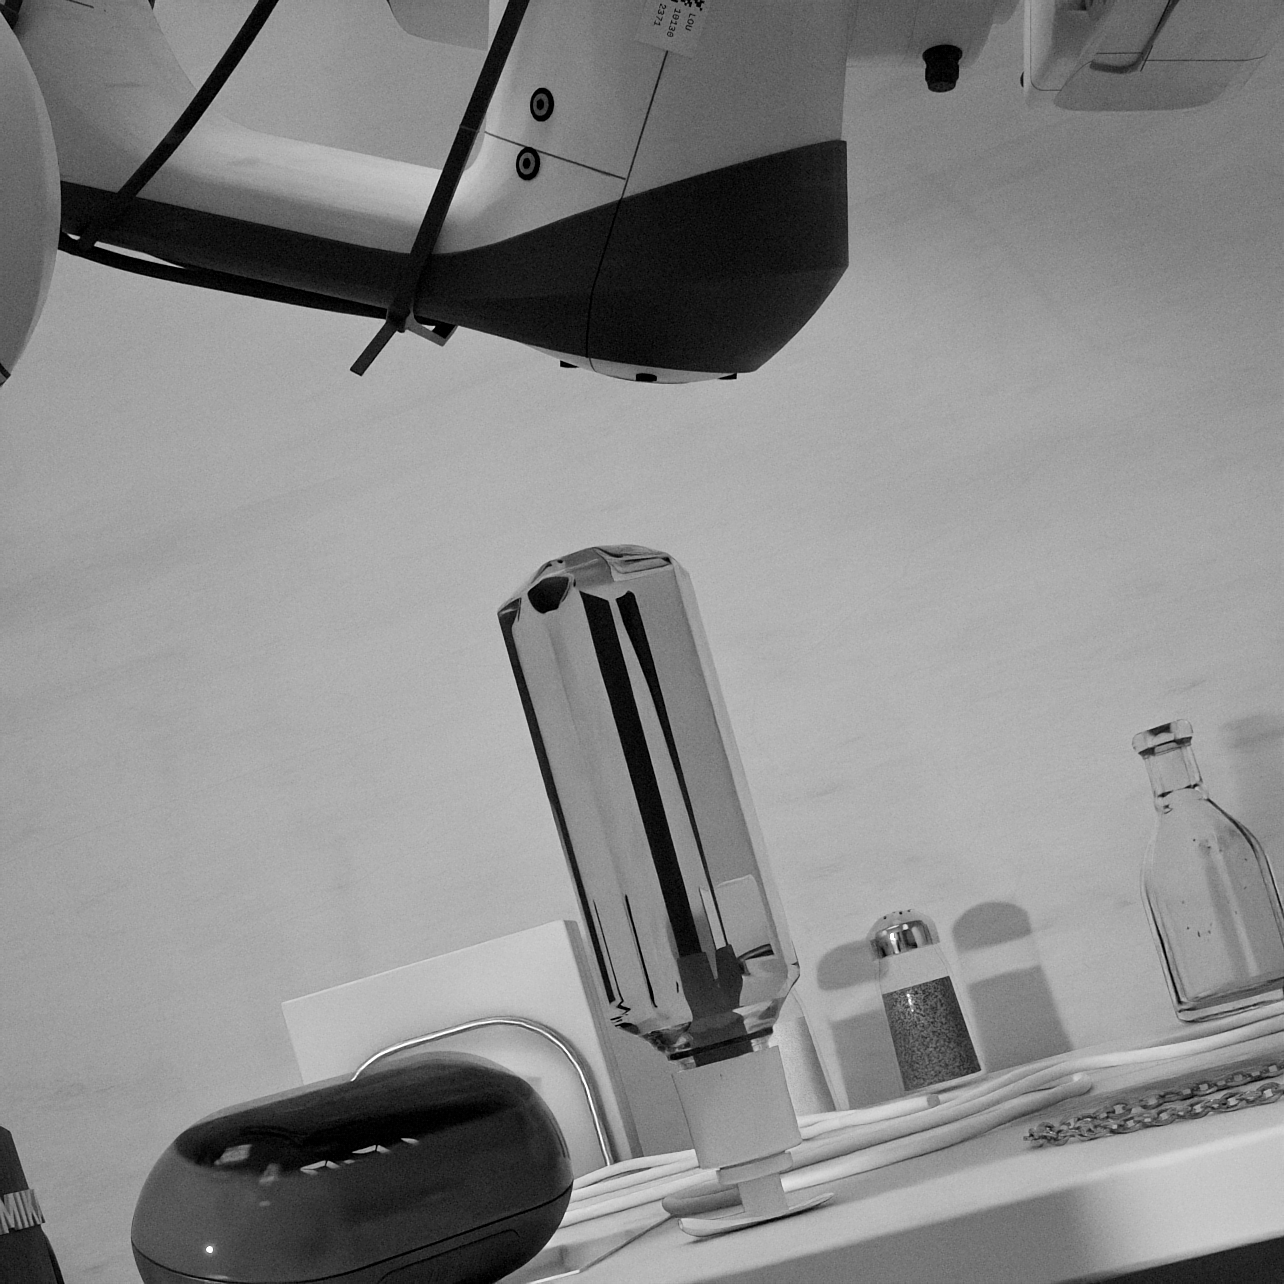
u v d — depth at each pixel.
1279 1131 0.559
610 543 1.305
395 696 1.345
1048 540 1.239
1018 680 1.247
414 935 1.348
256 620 1.366
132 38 0.712
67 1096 1.414
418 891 1.346
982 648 1.251
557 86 0.644
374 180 0.686
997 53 1.235
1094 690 1.236
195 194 0.697
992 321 1.242
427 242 0.676
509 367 1.317
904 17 0.722
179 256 0.712
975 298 1.244
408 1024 1.216
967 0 0.716
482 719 1.331
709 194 0.641
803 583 1.276
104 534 1.391
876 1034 1.277
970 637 1.253
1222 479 1.213
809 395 1.271
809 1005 1.286
